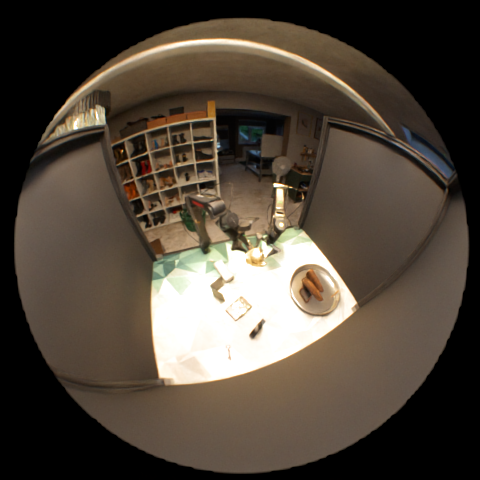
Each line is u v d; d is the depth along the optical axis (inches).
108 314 12.49
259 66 21.26
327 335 21.07
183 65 15.43
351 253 29.05
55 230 5.16
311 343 22.68
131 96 23.96
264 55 3.12
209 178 87.77
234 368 20.01
